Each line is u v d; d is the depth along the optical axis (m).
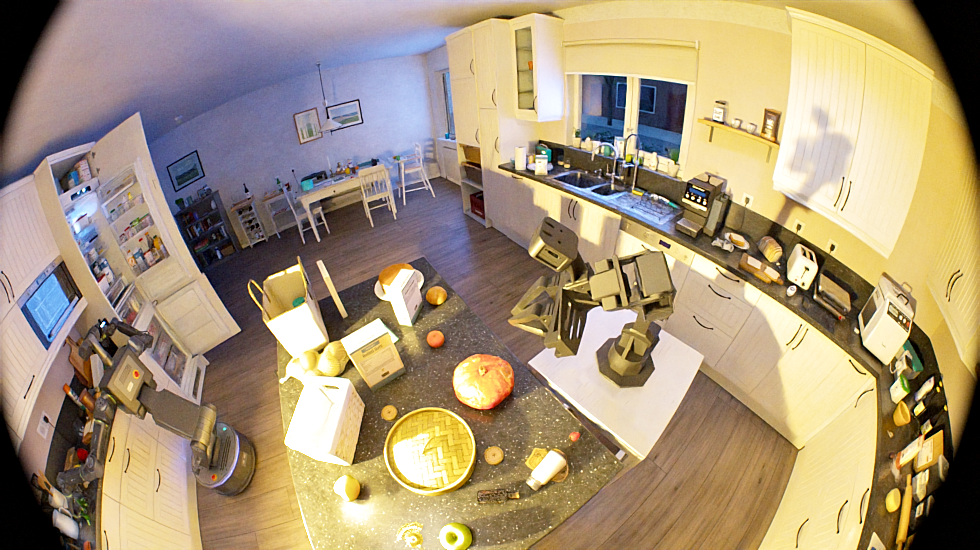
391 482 0.596
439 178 5.589
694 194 1.389
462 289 2.671
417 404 0.801
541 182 2.401
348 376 0.886
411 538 0.467
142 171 0.928
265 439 1.397
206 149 2.834
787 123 0.769
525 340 2.122
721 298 1.344
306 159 4.052
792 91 0.657
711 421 1.329
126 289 1.058
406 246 3.408
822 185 0.705
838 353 0.651
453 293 1.225
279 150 3.686
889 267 0.457
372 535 0.468
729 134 1.325
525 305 0.405
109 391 0.402
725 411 1.350
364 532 0.472
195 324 1.642
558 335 0.290
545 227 0.288
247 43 1.189
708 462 1.118
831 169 0.625
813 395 0.796
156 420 0.623
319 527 0.460
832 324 0.724
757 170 1.245
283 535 0.884
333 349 0.894
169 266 1.339
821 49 0.377
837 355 0.657
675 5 1.122
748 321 1.200
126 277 1.039
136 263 1.053
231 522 0.824
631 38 1.535
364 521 0.497
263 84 2.774
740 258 1.272
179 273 1.424
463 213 4.064
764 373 1.131
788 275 1.028
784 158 0.866
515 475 0.610
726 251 1.341
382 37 2.464
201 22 0.572
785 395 0.988
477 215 3.878
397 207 4.489
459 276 2.839
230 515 0.862
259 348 2.103
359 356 0.743
